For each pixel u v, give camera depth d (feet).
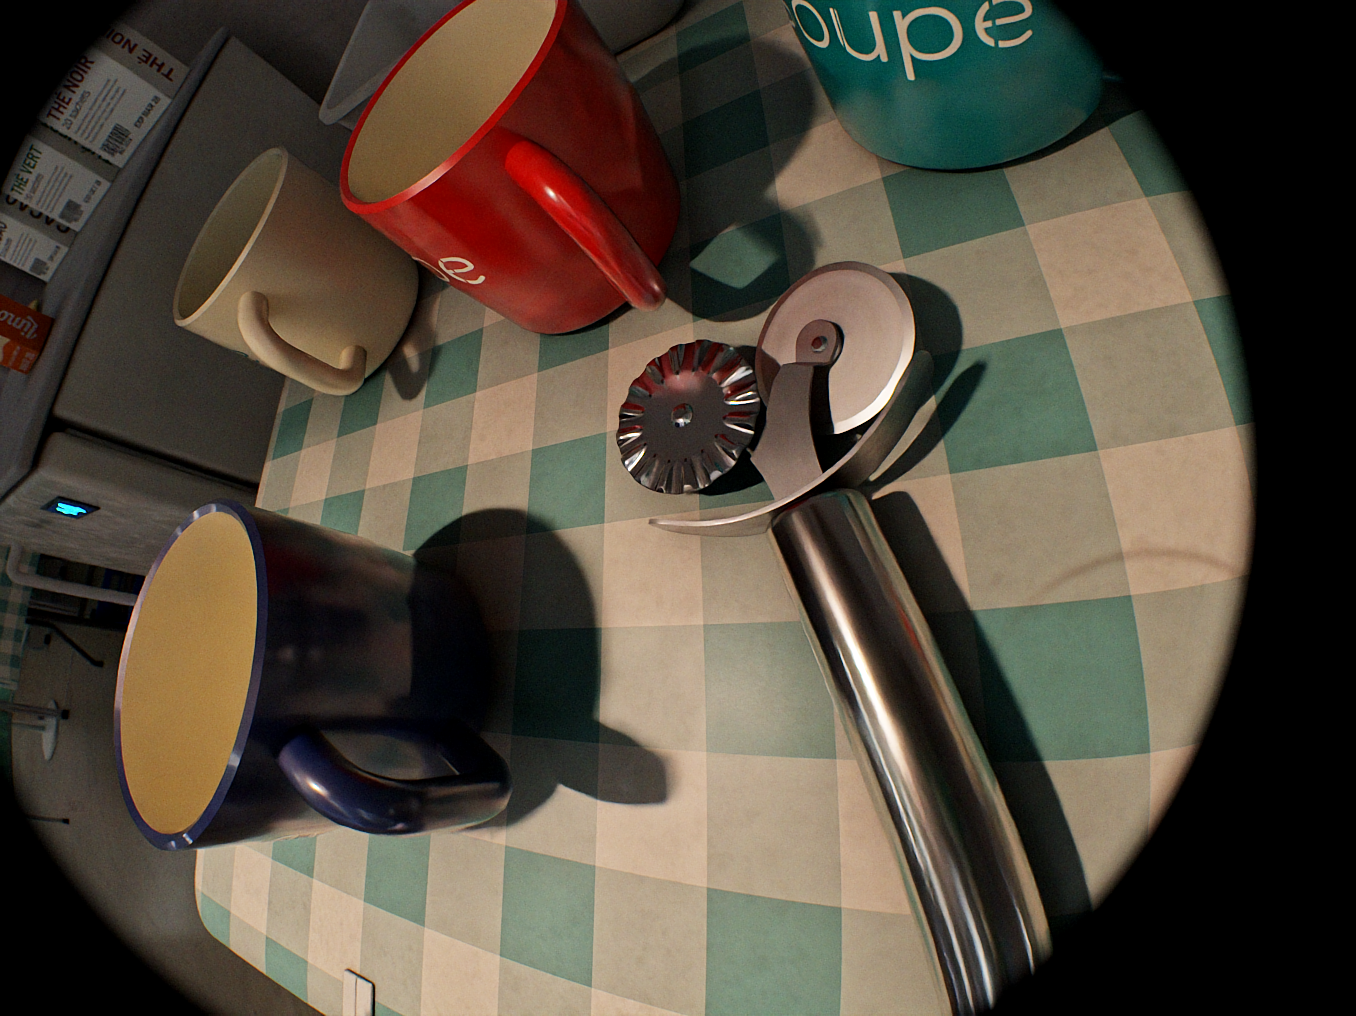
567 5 0.450
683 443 0.517
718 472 0.485
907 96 0.423
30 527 1.723
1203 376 0.344
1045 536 0.382
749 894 0.412
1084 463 0.380
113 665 7.349
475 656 0.578
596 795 0.506
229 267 0.911
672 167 0.642
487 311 0.816
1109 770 0.316
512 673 0.598
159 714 0.538
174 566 0.555
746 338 0.569
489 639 0.629
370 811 0.349
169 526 1.580
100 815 6.460
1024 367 0.421
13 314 1.350
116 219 1.372
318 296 0.774
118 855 5.907
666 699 0.500
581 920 0.474
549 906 0.494
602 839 0.489
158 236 1.474
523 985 0.481
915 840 0.310
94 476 1.274
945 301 0.471
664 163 0.605
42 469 1.185
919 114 0.436
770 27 0.690
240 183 0.851
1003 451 0.414
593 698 0.538
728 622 0.491
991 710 0.368
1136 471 0.359
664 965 0.426
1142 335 0.377
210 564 0.579
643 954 0.437
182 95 1.550
